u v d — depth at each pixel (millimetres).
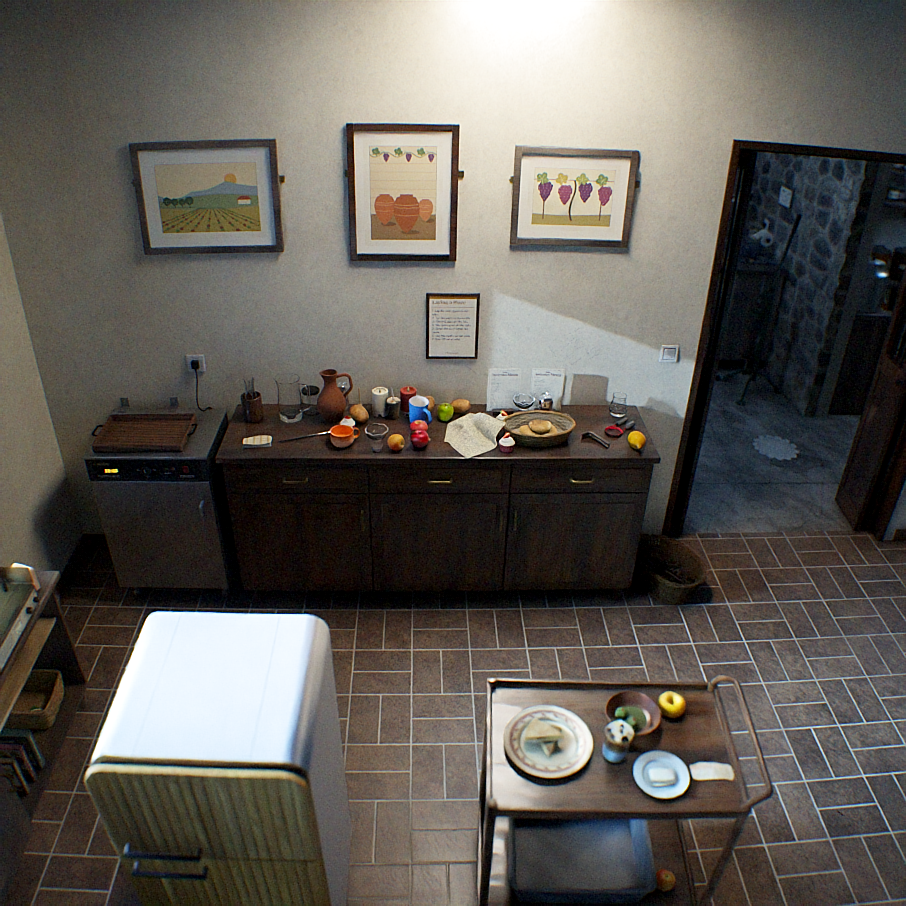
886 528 4313
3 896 2364
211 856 1932
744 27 2914
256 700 1937
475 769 3053
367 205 3244
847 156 3190
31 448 3512
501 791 2113
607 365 3703
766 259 5948
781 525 4478
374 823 2831
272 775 1751
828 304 5203
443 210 3271
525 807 2046
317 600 3857
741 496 4721
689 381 3766
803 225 5528
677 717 2341
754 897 2589
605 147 3162
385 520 3523
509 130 3112
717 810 2038
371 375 3679
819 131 3141
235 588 3905
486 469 3402
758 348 5707
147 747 1794
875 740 3169
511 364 3681
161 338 3525
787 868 2681
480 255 3393
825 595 3964
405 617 3778
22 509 3421
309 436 3460
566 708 2369
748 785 2992
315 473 3376
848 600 3932
